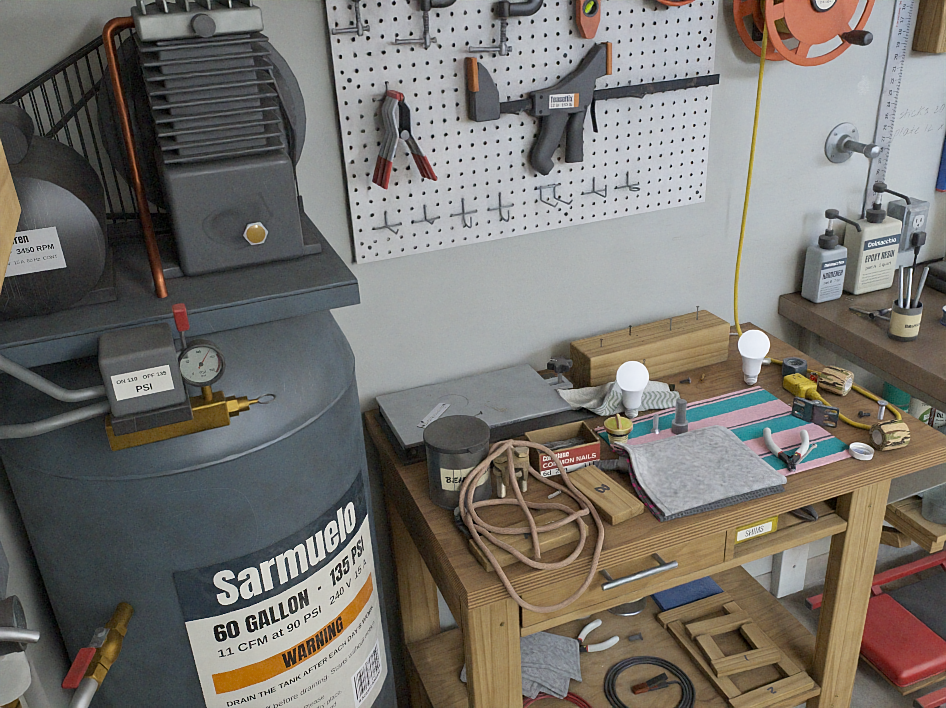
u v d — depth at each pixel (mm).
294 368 1182
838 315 1978
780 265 2064
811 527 1666
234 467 1128
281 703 1310
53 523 1159
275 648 1267
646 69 1709
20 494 1187
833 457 1557
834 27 1699
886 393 2253
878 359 1843
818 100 1917
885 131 2010
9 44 1334
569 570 1361
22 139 1047
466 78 1586
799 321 2050
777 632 2009
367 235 1635
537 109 1619
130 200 1483
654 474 1517
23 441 1126
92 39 1370
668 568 1473
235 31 1108
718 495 1452
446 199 1664
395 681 2141
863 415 1676
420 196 1643
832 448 1583
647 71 1712
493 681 1491
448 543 1405
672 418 1702
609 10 1634
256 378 1138
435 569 1564
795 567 2474
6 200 293
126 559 1150
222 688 1259
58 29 1349
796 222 2030
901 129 2034
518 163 1689
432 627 2045
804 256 2080
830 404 1728
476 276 1780
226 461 1118
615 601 1526
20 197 1010
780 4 1637
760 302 2087
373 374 1783
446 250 1733
